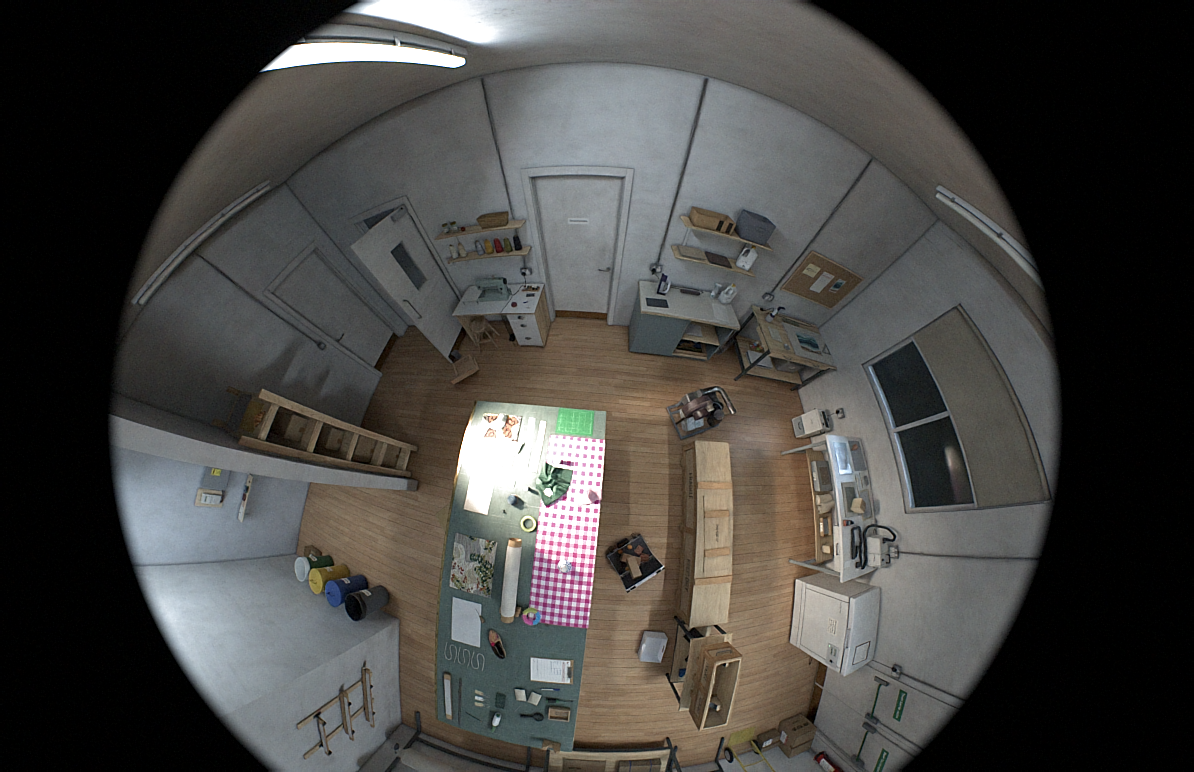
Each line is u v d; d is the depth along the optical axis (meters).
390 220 1.322
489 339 3.130
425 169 1.121
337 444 1.480
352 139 0.649
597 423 1.668
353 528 2.027
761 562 1.937
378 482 1.707
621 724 1.248
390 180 1.120
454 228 1.655
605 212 1.697
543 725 0.790
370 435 1.731
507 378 2.857
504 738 0.714
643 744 1.100
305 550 1.724
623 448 2.500
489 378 2.862
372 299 2.445
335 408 2.139
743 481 2.321
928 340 0.846
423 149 0.951
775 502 2.199
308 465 1.001
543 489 1.469
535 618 1.143
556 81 0.626
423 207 1.470
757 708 1.148
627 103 0.751
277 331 1.209
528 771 0.866
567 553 1.321
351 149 0.721
